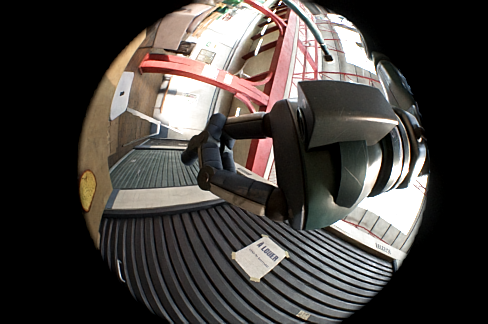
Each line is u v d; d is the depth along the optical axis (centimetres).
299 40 228.7
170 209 60.0
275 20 121.8
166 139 367.0
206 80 161.4
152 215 48.9
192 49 96.7
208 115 473.1
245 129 6.8
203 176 5.8
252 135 6.9
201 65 127.2
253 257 48.6
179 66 102.1
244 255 48.9
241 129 6.8
